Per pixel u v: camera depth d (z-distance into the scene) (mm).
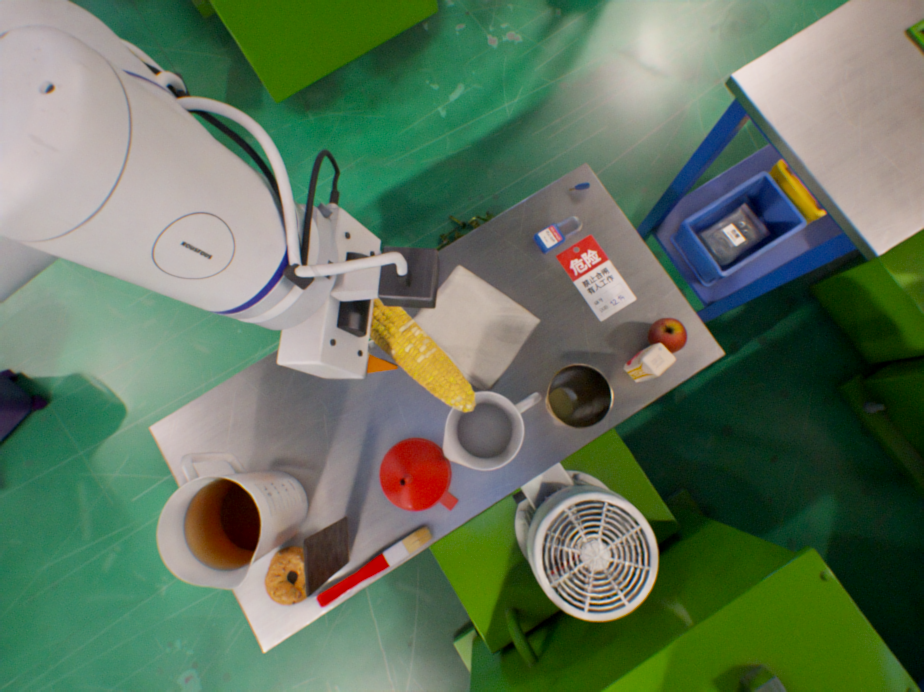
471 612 1305
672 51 1876
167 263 271
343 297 408
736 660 908
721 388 1677
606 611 1023
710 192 1553
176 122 258
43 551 1649
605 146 1823
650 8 1906
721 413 1664
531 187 1805
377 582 1608
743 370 1685
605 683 919
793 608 919
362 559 807
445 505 814
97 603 1619
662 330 798
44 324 1770
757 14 1890
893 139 896
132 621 1608
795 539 1597
